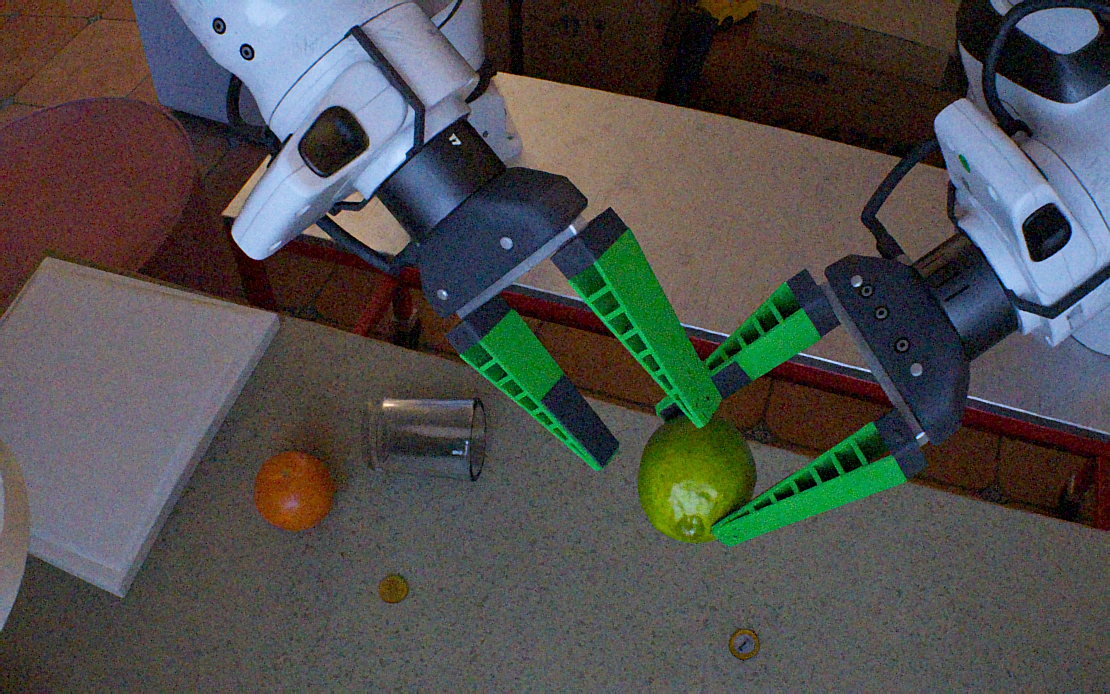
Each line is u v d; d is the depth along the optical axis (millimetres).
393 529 763
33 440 791
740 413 1767
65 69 2584
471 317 478
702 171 1205
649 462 461
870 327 436
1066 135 401
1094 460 1462
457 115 426
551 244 428
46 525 735
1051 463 1678
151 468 776
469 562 745
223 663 685
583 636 705
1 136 1623
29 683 658
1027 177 351
